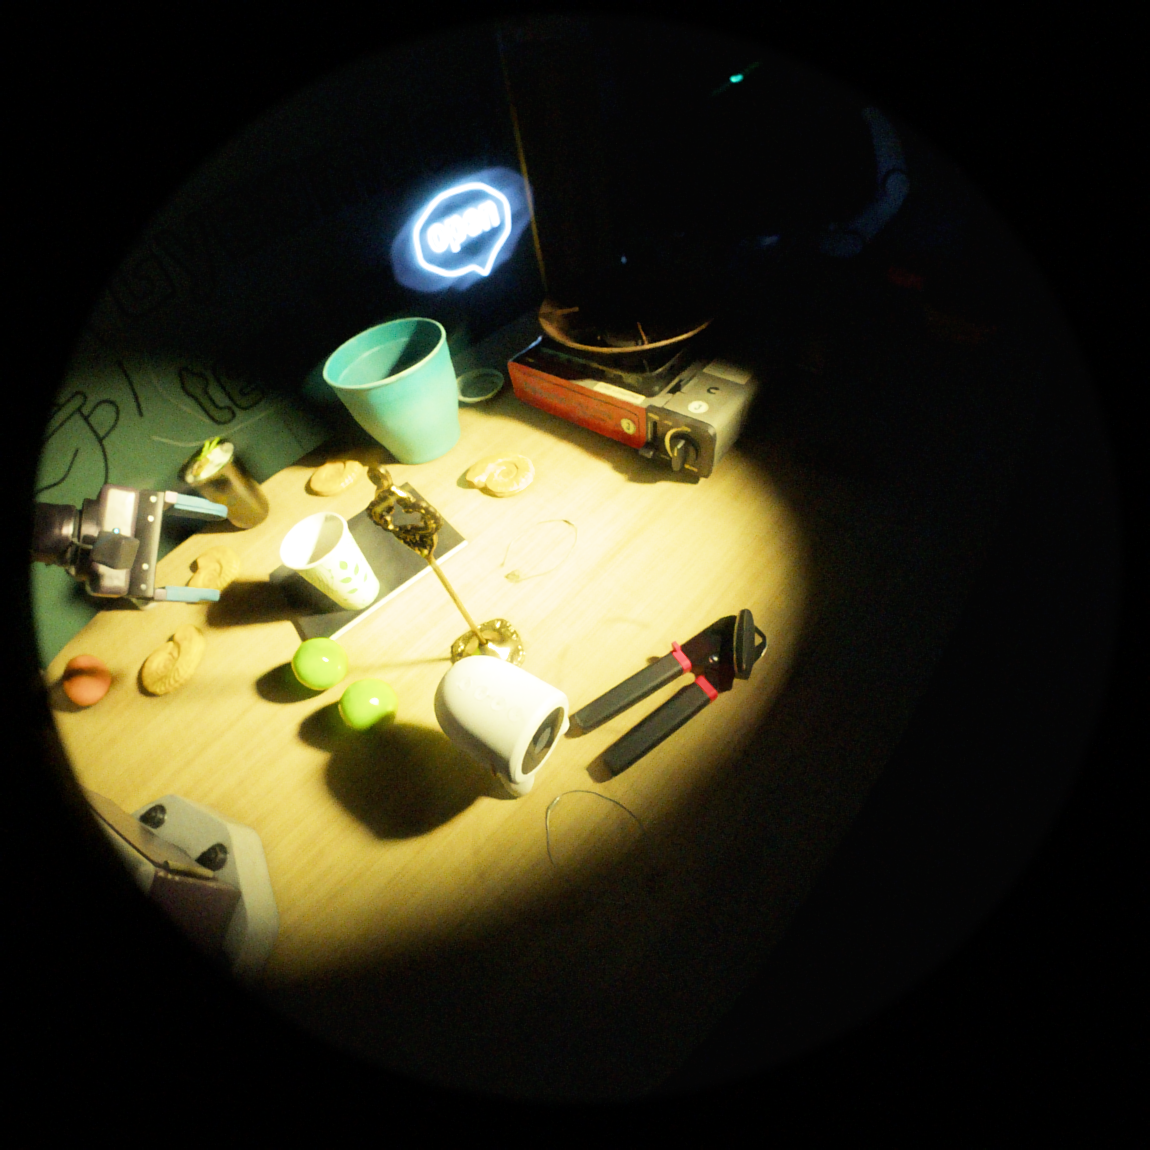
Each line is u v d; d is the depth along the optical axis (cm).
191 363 110.0
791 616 50.9
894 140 167.9
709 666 47.5
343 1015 33.4
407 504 33.2
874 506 58.2
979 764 101.0
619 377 65.7
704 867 38.1
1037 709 105.2
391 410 63.4
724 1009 31.6
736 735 44.4
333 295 127.5
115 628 62.9
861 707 44.1
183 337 105.5
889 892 89.4
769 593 53.0
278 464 141.6
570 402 70.4
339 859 41.7
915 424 66.2
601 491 65.9
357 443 80.5
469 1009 33.5
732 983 32.7
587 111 153.1
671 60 427.7
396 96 109.2
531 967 35.1
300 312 124.2
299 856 42.1
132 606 65.0
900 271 157.7
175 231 91.0
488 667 38.1
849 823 38.3
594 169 169.4
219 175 91.0
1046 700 105.9
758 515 59.8
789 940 54.9
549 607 55.6
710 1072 46.4
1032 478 148.8
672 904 36.8
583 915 37.1
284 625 59.1
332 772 46.9
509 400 81.9
